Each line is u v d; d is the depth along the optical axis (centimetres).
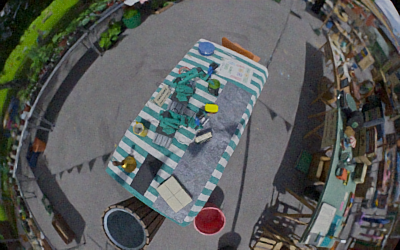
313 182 152.5
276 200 148.3
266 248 128.0
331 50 139.7
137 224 119.0
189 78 75.4
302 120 179.2
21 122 92.5
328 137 107.7
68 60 220.6
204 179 87.8
